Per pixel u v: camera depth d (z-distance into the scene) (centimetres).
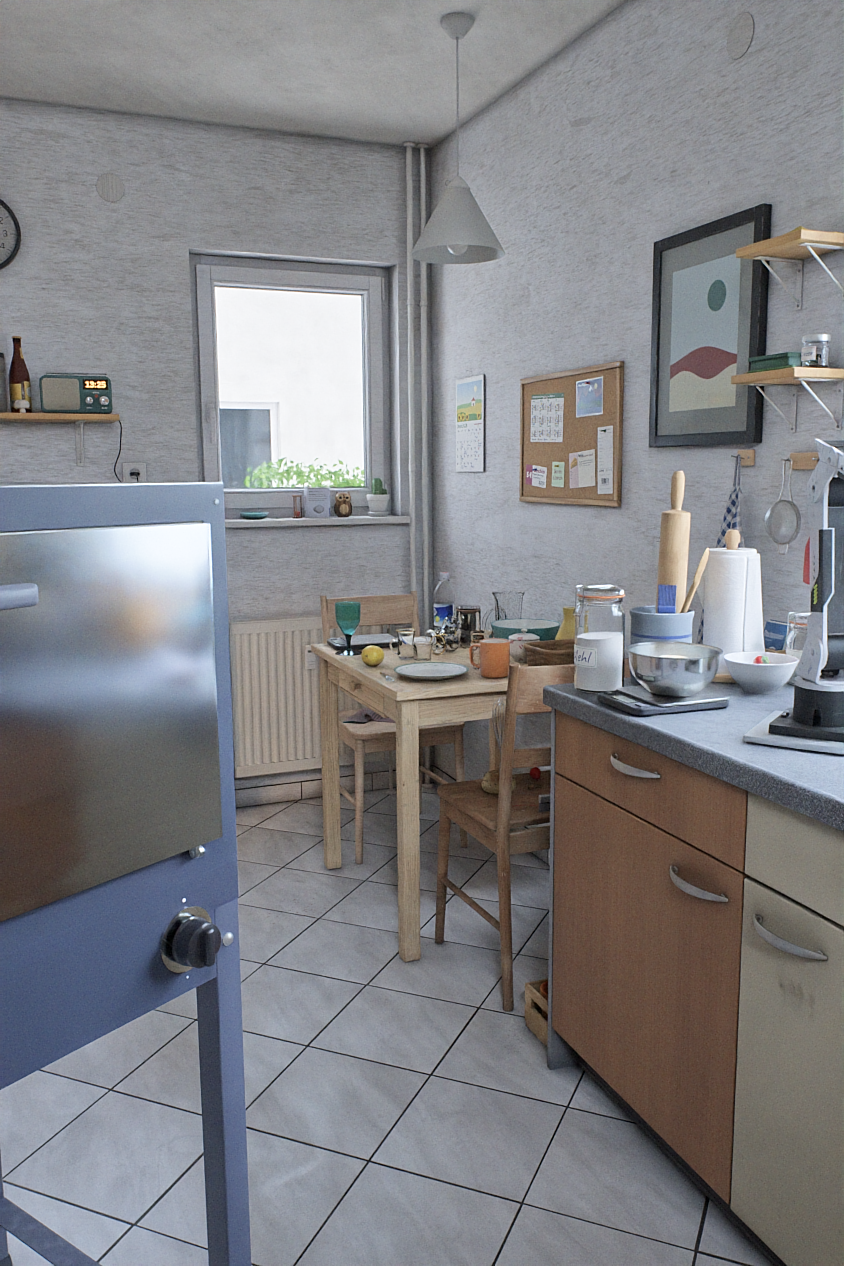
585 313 301.8
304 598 404.2
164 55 306.7
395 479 417.1
